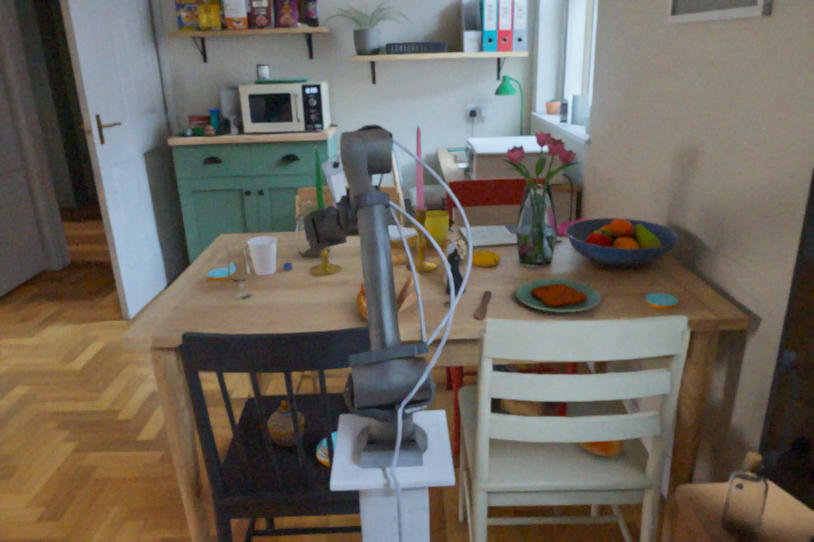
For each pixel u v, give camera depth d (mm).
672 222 1807
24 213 3829
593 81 2524
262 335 1097
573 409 1556
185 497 1547
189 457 1503
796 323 637
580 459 1367
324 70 3699
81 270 4079
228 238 2046
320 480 1325
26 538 1793
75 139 5768
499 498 1326
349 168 908
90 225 5178
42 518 1871
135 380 2668
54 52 5444
